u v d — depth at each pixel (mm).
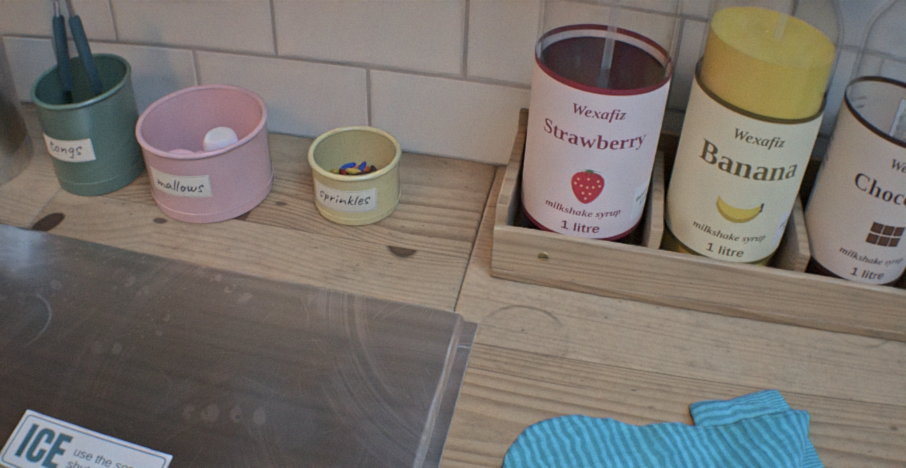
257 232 570
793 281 485
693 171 480
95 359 452
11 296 487
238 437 416
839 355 489
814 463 419
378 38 587
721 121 445
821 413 453
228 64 630
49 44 654
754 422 412
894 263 472
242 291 501
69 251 524
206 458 404
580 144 468
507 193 514
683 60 544
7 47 667
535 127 489
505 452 434
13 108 595
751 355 490
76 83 609
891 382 470
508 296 528
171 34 622
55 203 589
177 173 544
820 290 485
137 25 623
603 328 507
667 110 573
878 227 454
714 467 413
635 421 451
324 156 596
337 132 592
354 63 606
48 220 574
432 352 468
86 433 410
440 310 494
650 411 457
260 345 467
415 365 460
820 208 487
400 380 451
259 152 572
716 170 463
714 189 471
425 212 592
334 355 463
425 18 569
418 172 629
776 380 474
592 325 509
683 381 474
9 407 418
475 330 502
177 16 610
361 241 566
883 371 478
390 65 600
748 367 483
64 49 553
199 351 461
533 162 504
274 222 579
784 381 473
